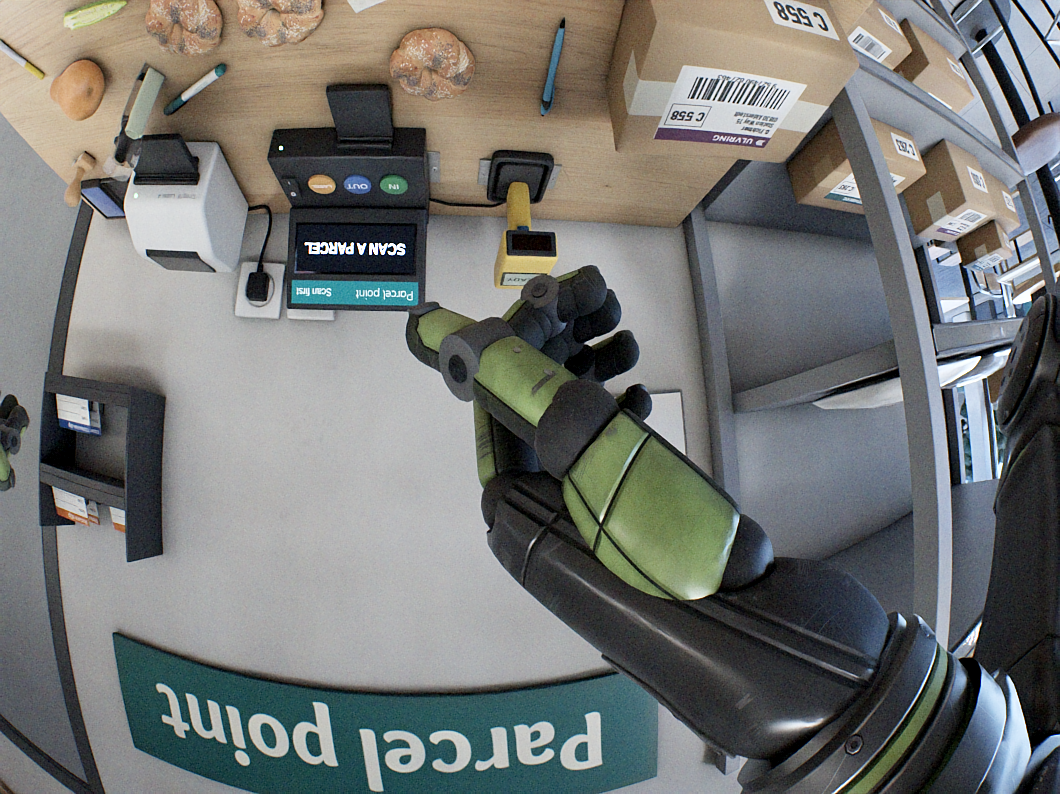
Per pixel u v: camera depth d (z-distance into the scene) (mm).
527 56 453
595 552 86
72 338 530
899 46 699
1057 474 83
